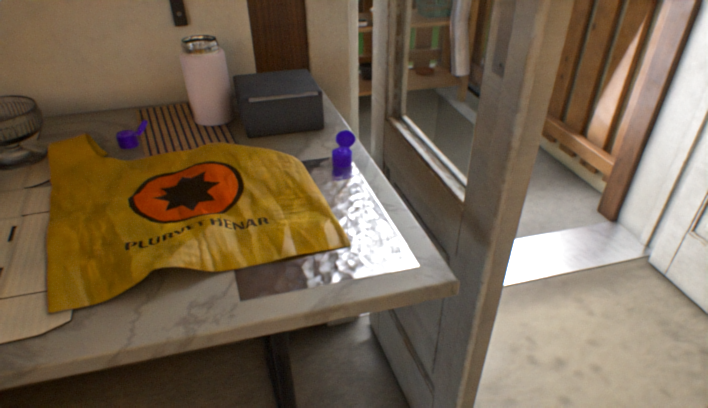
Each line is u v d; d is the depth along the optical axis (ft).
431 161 2.806
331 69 3.299
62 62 2.879
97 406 4.167
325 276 1.917
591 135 6.490
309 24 3.087
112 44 2.893
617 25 5.885
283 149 2.704
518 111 1.808
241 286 1.874
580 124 6.638
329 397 4.242
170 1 2.823
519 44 1.711
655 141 5.409
